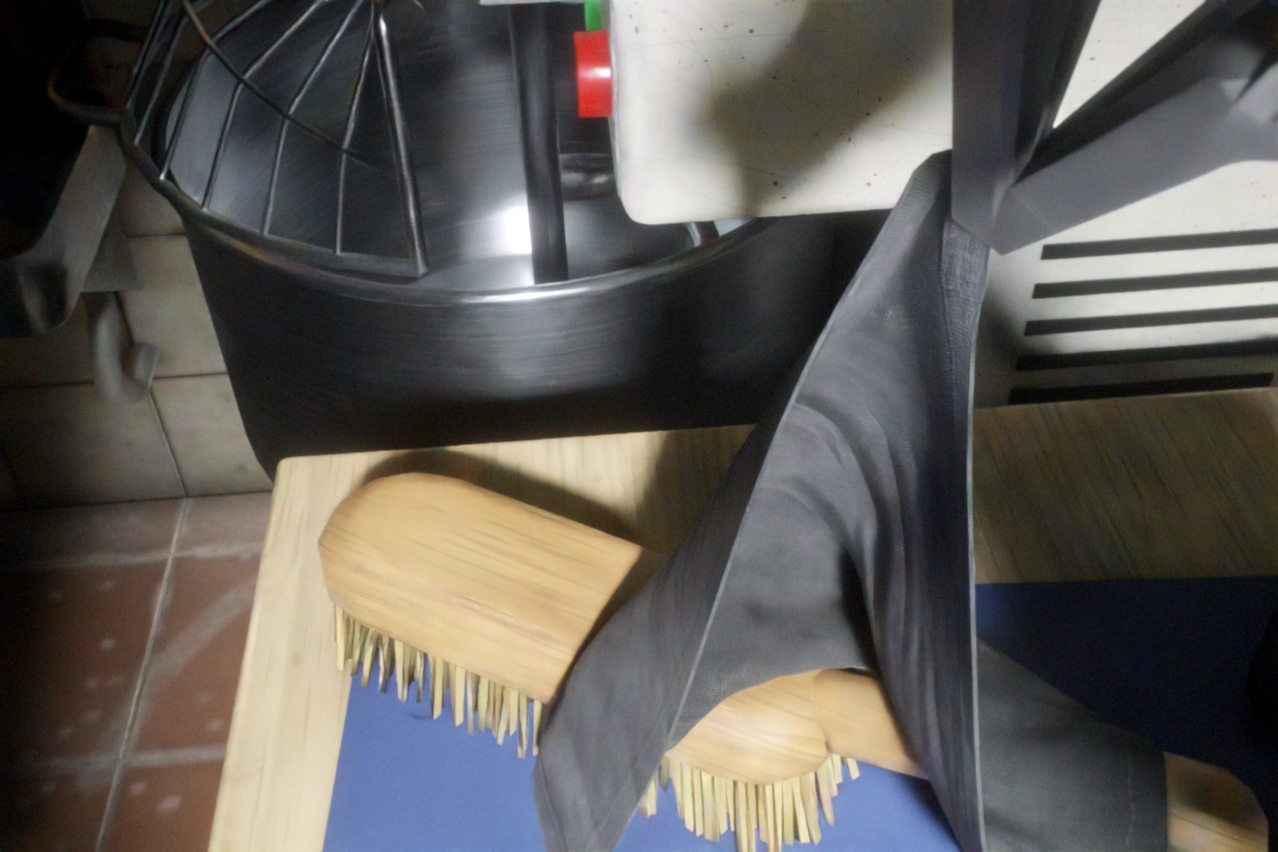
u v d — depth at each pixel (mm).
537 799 348
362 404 866
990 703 336
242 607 1608
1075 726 328
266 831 390
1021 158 194
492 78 1213
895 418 281
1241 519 472
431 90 1204
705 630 272
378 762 403
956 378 232
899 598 302
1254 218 838
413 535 397
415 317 804
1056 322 879
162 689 1522
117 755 1458
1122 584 447
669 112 539
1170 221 834
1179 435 504
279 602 455
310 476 500
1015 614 439
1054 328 882
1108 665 423
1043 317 877
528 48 930
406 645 402
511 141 1258
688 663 283
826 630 362
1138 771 314
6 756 1462
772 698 350
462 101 1221
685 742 351
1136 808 310
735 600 368
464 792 394
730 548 262
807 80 534
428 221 1285
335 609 420
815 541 374
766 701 350
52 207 1190
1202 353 907
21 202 1334
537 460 503
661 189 562
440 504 406
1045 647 428
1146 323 886
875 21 520
